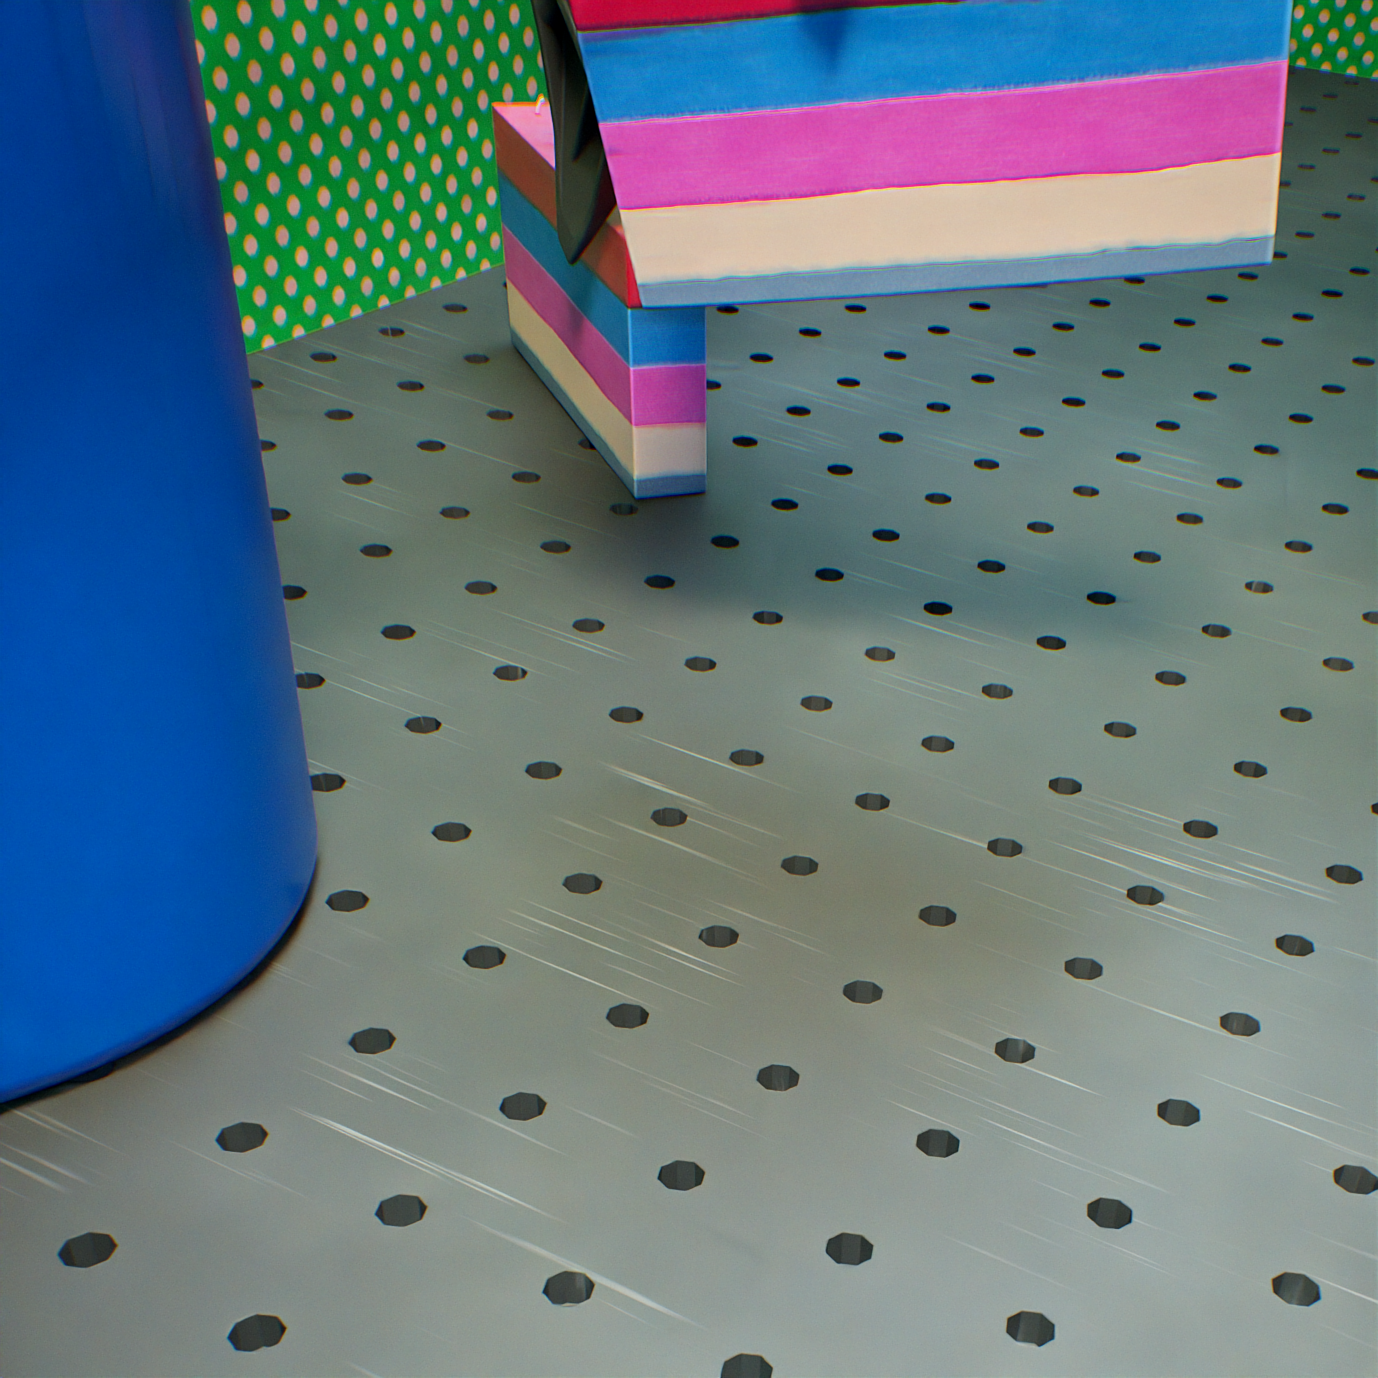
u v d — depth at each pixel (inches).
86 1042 18.77
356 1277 17.39
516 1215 18.17
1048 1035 21.05
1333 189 49.17
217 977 19.86
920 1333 17.32
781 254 22.16
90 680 16.83
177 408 16.80
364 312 37.28
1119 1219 19.10
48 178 14.75
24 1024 18.17
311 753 24.60
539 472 32.26
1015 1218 18.64
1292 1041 21.27
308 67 34.18
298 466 31.55
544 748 25.20
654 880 22.94
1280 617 29.93
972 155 21.00
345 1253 17.62
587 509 31.27
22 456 15.41
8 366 15.00
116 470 16.25
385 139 36.30
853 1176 18.96
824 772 25.27
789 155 21.25
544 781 24.54
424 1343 16.82
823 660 27.80
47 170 14.72
